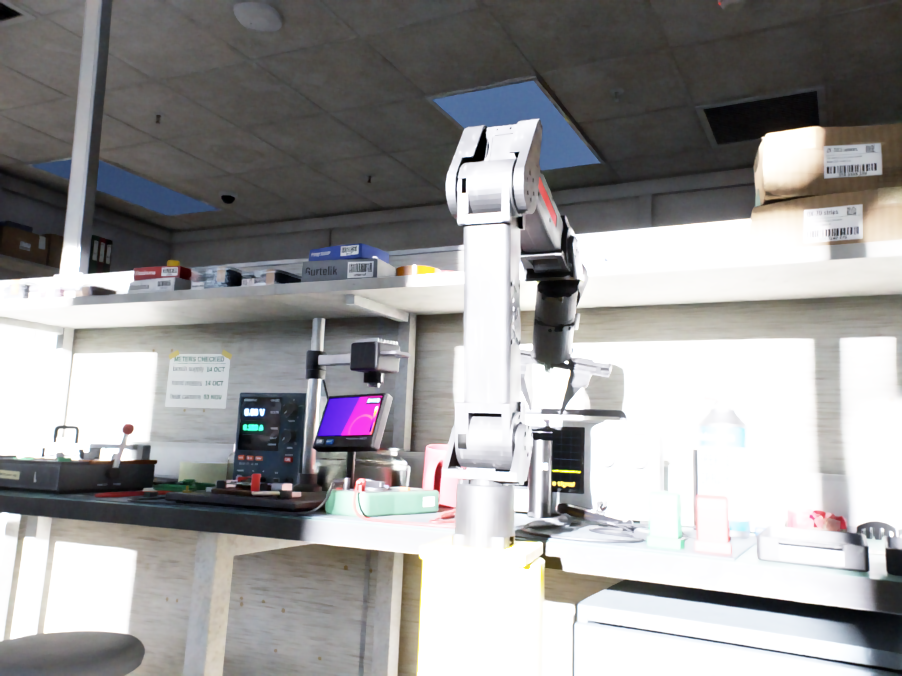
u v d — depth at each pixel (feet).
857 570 2.714
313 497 4.078
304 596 5.842
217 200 19.411
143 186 18.548
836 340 4.520
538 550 2.656
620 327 5.073
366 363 4.319
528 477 4.077
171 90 13.422
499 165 2.678
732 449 3.561
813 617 3.145
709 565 2.788
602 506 4.019
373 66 12.213
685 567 2.821
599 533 3.401
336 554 5.773
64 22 11.489
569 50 11.497
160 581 6.465
